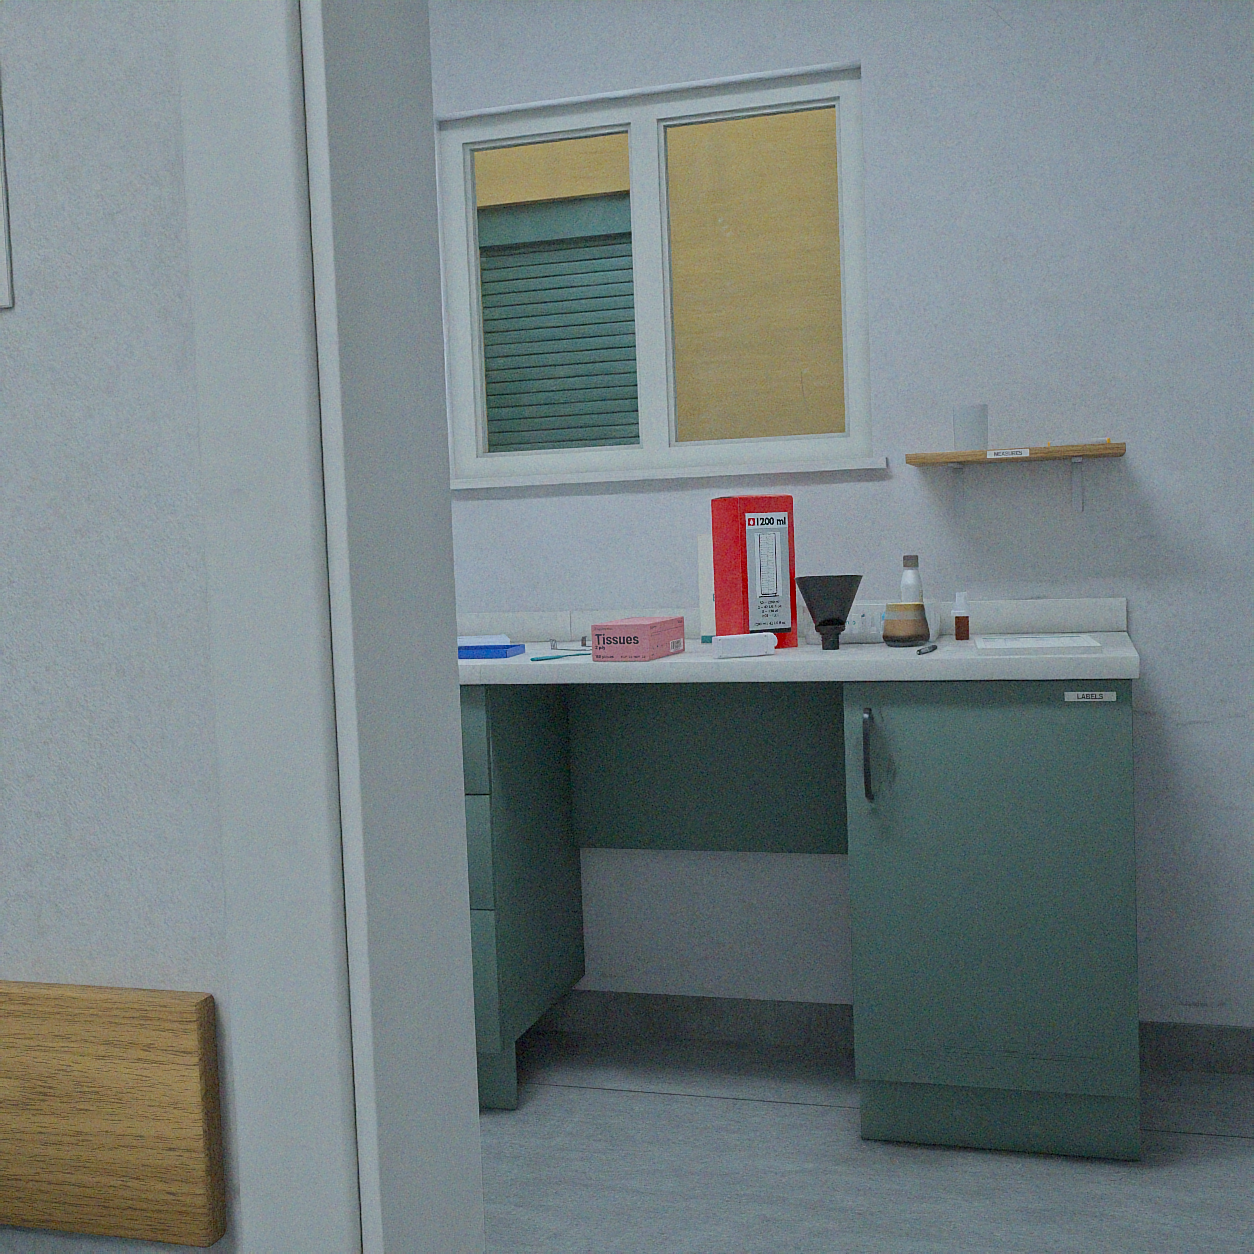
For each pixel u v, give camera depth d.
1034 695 2.549
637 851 3.347
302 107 0.701
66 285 0.755
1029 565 3.058
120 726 0.763
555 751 3.226
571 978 3.295
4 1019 0.772
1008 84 3.010
